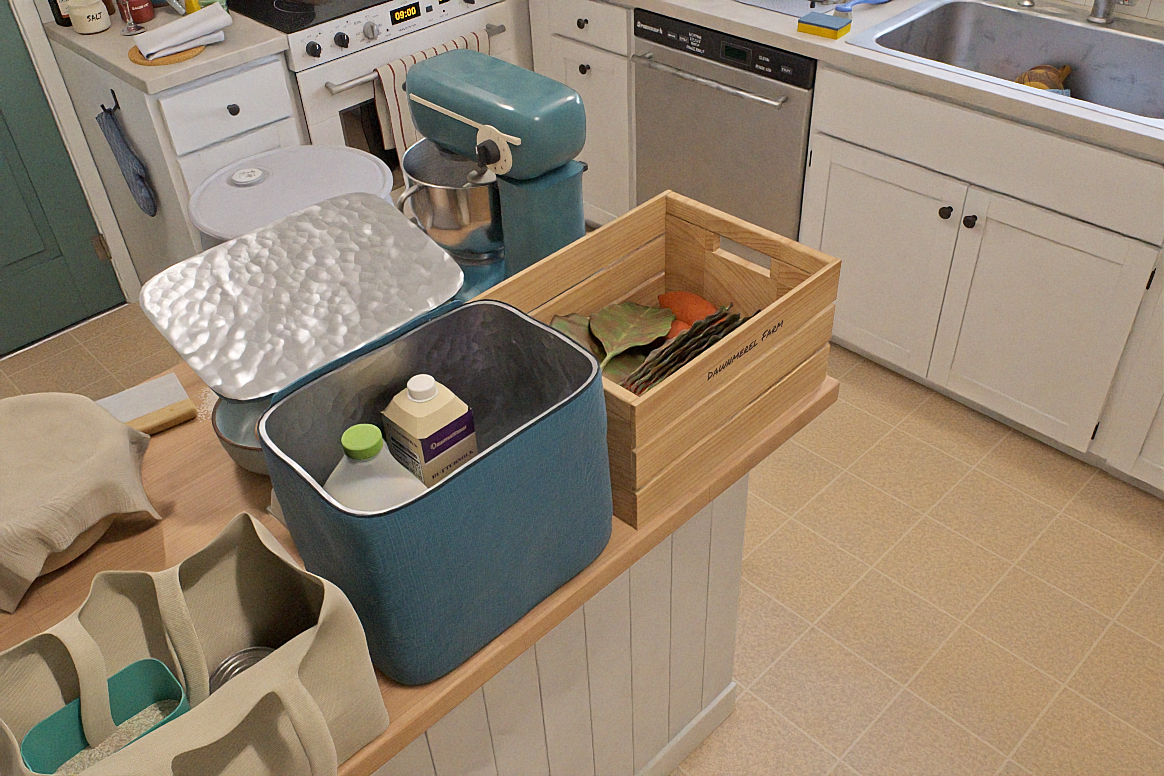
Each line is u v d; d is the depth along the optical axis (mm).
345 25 2777
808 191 2696
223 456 1380
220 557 964
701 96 2812
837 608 2259
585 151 3303
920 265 2556
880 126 2442
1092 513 2444
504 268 1591
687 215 1470
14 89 2850
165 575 909
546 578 1133
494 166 1449
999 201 2306
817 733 2022
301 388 1055
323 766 878
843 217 2662
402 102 2933
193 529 1276
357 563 951
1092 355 2318
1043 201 2230
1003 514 2455
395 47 2917
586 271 1426
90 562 1240
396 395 1114
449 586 1003
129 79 2526
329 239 1202
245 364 1064
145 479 1352
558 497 1074
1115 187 2101
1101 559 2333
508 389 1245
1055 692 2070
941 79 2253
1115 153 2076
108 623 932
